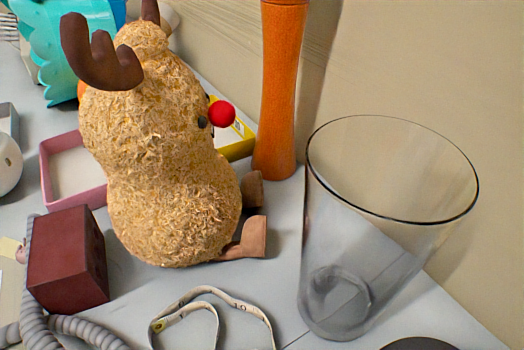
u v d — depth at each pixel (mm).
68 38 115
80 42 118
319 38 316
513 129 188
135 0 886
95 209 331
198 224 239
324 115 351
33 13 377
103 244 293
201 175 233
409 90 250
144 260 264
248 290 266
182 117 197
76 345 223
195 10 547
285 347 235
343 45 292
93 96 188
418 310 254
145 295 260
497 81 187
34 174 372
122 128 184
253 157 375
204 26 539
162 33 186
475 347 228
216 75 568
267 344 233
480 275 245
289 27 263
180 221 231
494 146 203
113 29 446
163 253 245
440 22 204
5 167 311
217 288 267
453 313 250
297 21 261
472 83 202
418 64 234
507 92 184
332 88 326
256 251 270
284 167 363
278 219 327
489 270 236
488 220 225
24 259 253
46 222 250
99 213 327
